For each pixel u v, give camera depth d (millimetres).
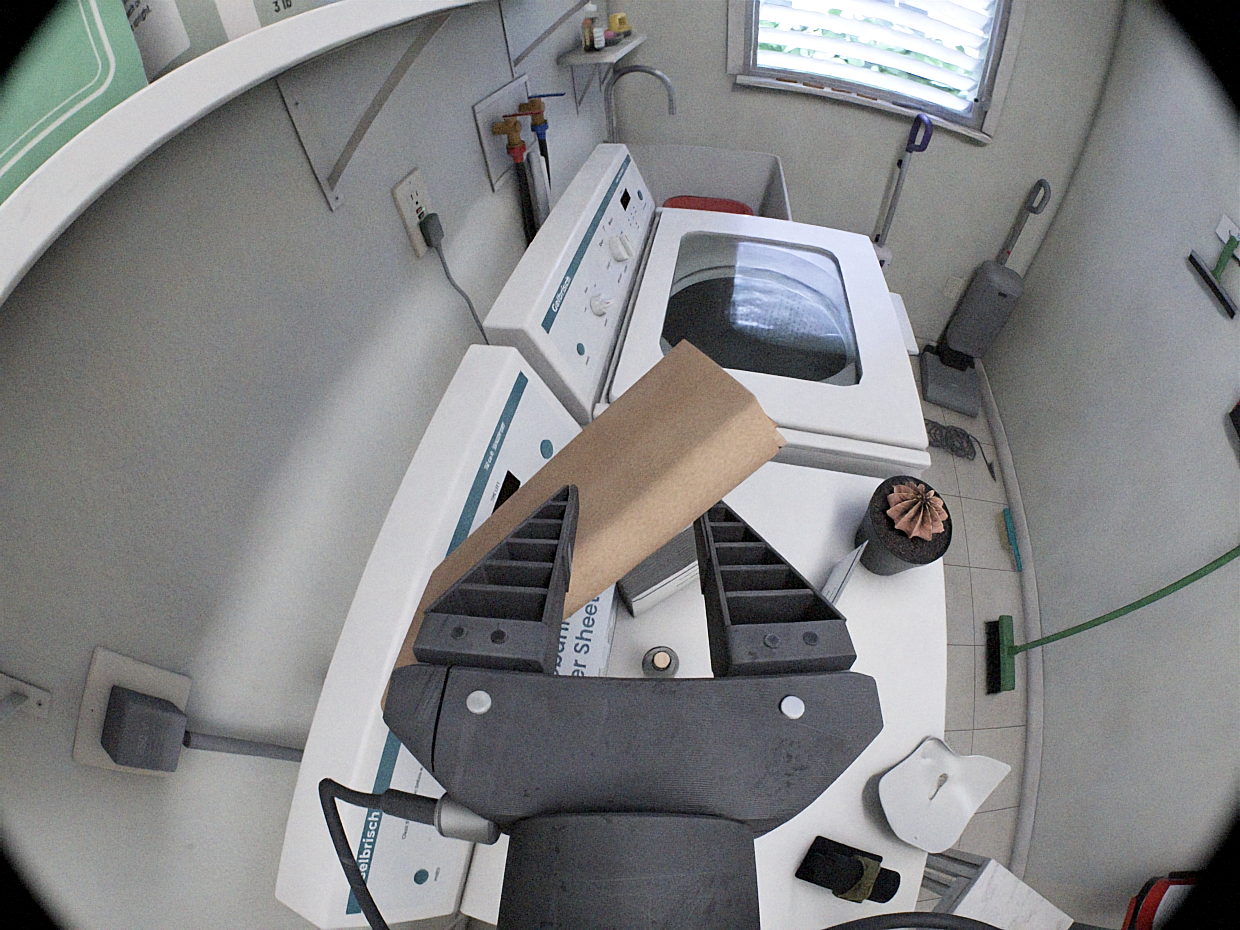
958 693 1154
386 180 462
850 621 514
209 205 249
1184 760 312
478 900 364
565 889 55
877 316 781
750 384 707
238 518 350
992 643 1184
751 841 70
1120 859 344
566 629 442
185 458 284
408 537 428
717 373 186
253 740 350
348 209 418
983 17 665
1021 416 1451
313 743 320
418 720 88
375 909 64
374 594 398
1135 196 627
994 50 728
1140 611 671
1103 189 776
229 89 81
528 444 565
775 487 622
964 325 1548
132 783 185
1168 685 477
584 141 1130
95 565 195
